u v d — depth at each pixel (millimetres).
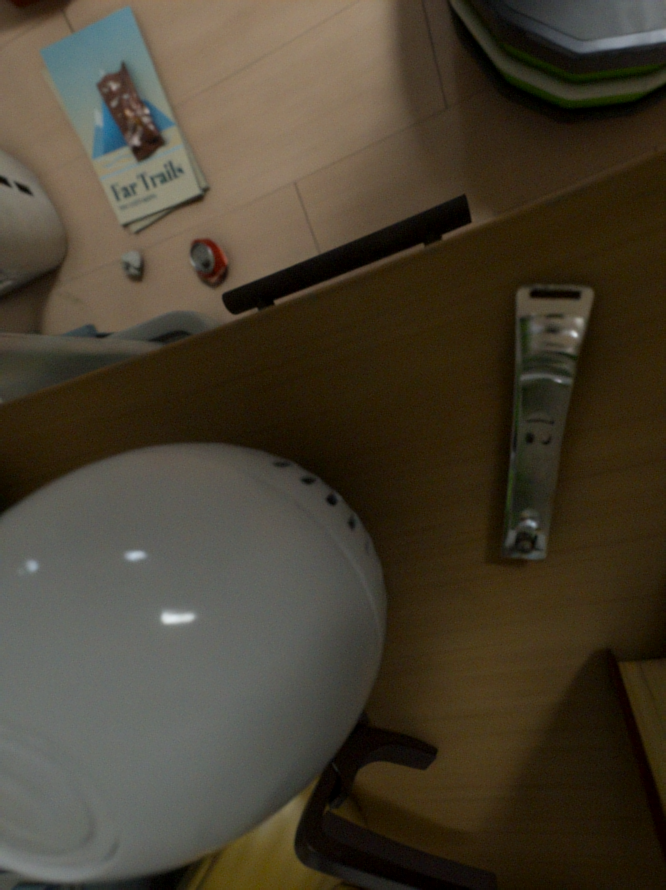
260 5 783
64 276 1018
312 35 782
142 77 842
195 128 864
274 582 86
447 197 825
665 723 119
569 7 517
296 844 136
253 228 907
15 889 412
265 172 867
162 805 76
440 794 189
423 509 144
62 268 1012
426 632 161
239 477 97
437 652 164
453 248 116
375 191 843
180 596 77
